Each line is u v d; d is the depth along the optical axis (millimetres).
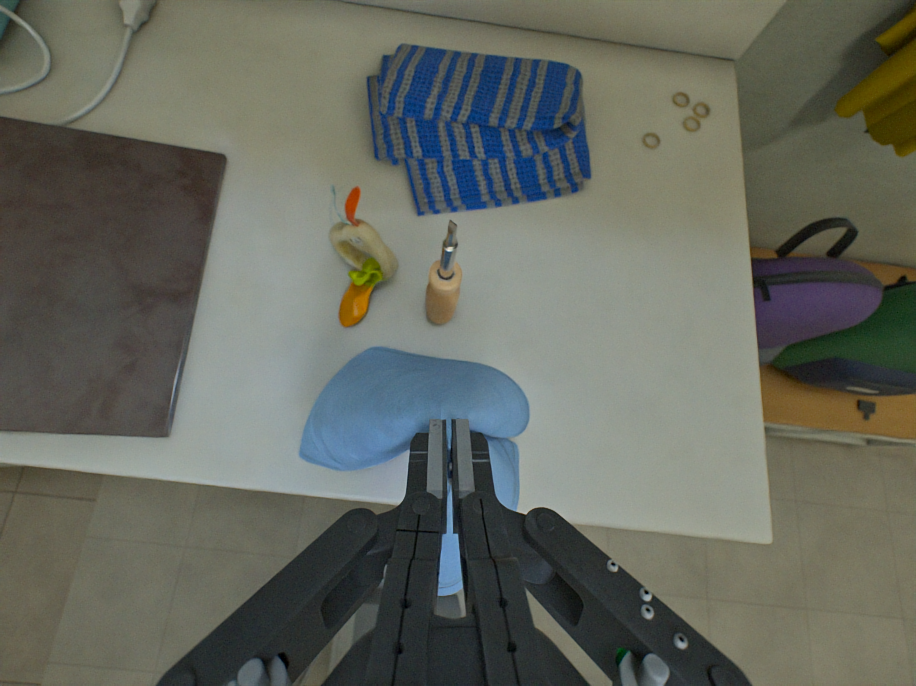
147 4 480
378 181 454
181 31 485
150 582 1122
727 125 505
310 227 436
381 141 447
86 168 406
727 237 466
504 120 435
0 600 1090
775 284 556
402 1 501
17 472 1166
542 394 409
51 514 1146
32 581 1105
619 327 432
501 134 448
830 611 1219
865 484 1318
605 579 104
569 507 385
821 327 602
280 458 379
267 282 418
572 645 1153
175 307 394
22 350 359
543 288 437
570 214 460
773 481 1301
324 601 117
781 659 1179
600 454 399
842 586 1238
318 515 1190
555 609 116
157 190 415
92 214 397
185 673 84
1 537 1125
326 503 1199
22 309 366
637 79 513
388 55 474
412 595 95
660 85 513
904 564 1266
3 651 1064
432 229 445
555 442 399
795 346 806
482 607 93
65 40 471
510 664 83
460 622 97
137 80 465
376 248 361
